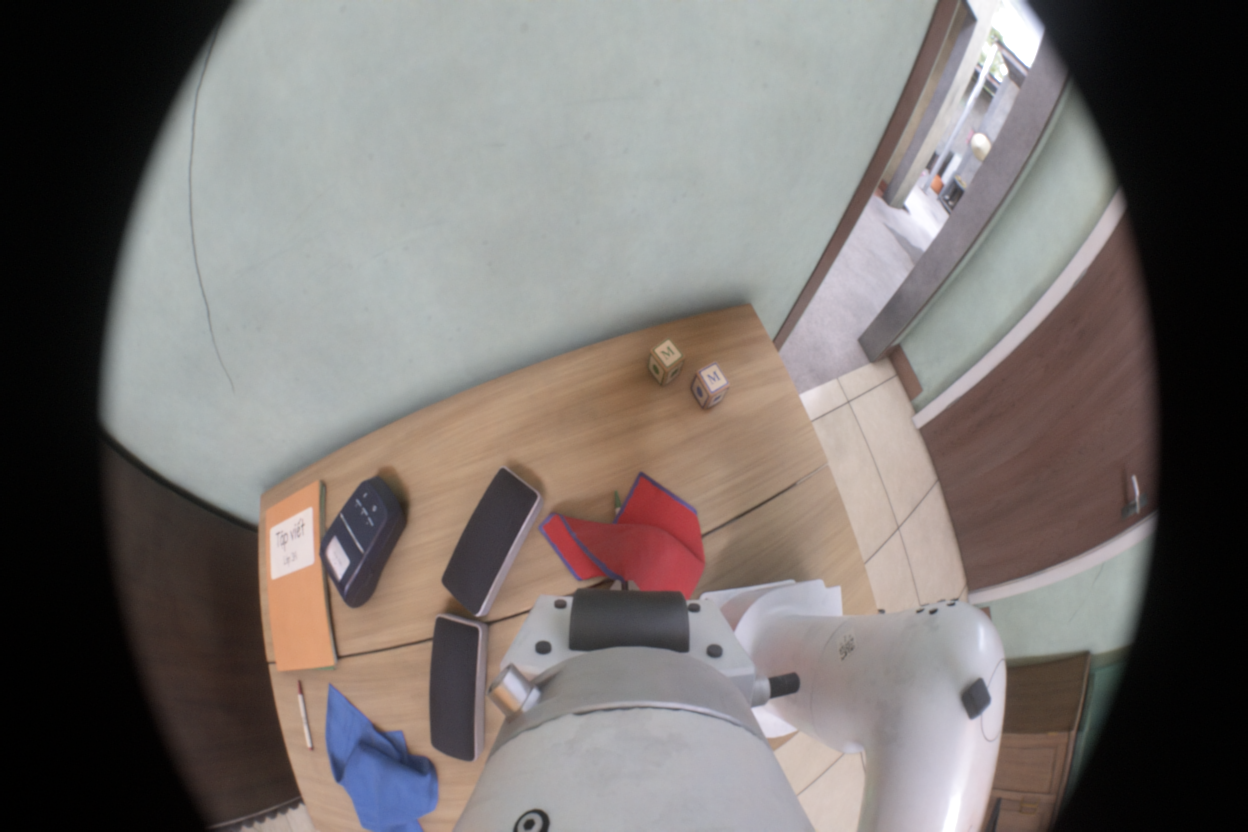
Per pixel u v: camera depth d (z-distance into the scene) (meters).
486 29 0.111
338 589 0.235
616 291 0.373
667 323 0.442
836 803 0.579
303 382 0.236
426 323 0.286
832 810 0.570
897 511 0.964
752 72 0.184
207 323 0.097
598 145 0.218
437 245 0.227
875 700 0.092
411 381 0.337
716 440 0.385
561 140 0.203
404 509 0.322
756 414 0.403
